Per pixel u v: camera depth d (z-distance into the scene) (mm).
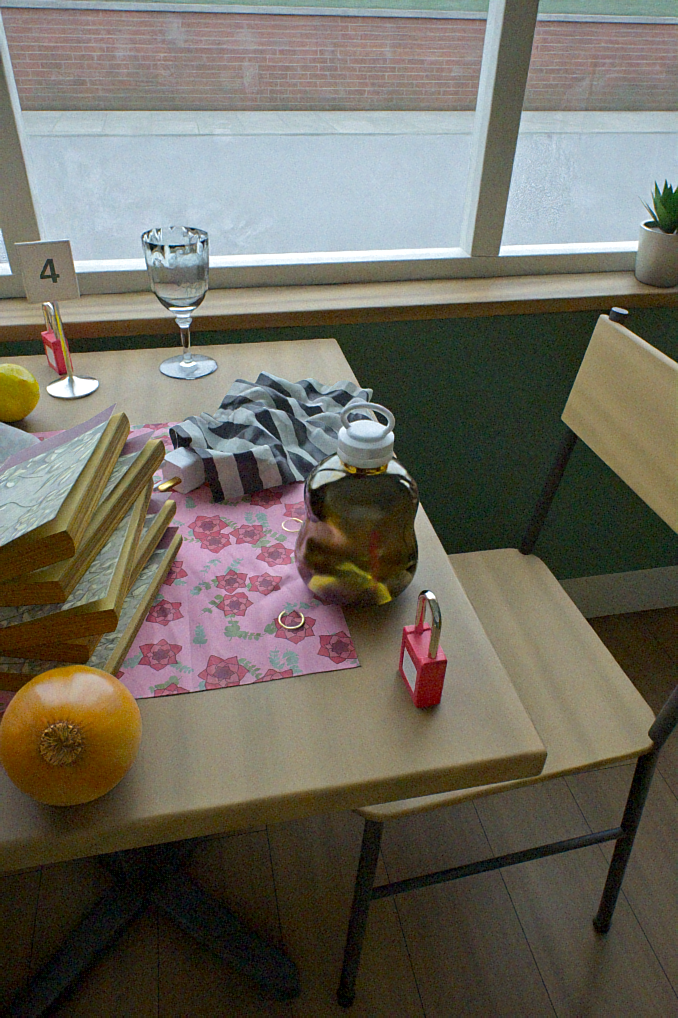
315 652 534
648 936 1078
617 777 1296
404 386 1179
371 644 543
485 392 1218
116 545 493
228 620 558
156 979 1015
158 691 501
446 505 1349
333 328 1093
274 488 706
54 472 496
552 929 1083
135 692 499
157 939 1057
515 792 1267
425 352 1150
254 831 1196
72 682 408
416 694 489
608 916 1054
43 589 448
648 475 818
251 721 483
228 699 498
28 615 454
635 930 1085
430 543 644
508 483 1349
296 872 1142
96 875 1130
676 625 1614
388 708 495
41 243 765
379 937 1067
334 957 1044
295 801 442
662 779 1295
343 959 1042
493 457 1305
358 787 448
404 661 507
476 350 1167
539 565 1065
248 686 507
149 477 554
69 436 553
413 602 581
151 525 563
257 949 1008
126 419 563
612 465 878
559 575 1530
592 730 829
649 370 815
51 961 989
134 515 536
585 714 847
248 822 444
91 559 477
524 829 1211
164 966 1028
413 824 1213
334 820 1215
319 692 505
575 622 971
